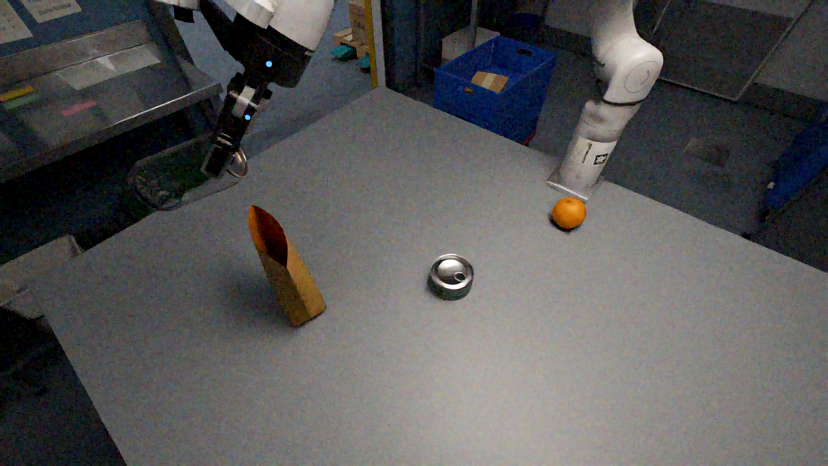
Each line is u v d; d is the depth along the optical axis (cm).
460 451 51.5
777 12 237.3
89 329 64.6
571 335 63.0
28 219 153.9
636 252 74.9
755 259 73.4
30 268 144.1
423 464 50.5
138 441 52.7
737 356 60.2
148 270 73.1
